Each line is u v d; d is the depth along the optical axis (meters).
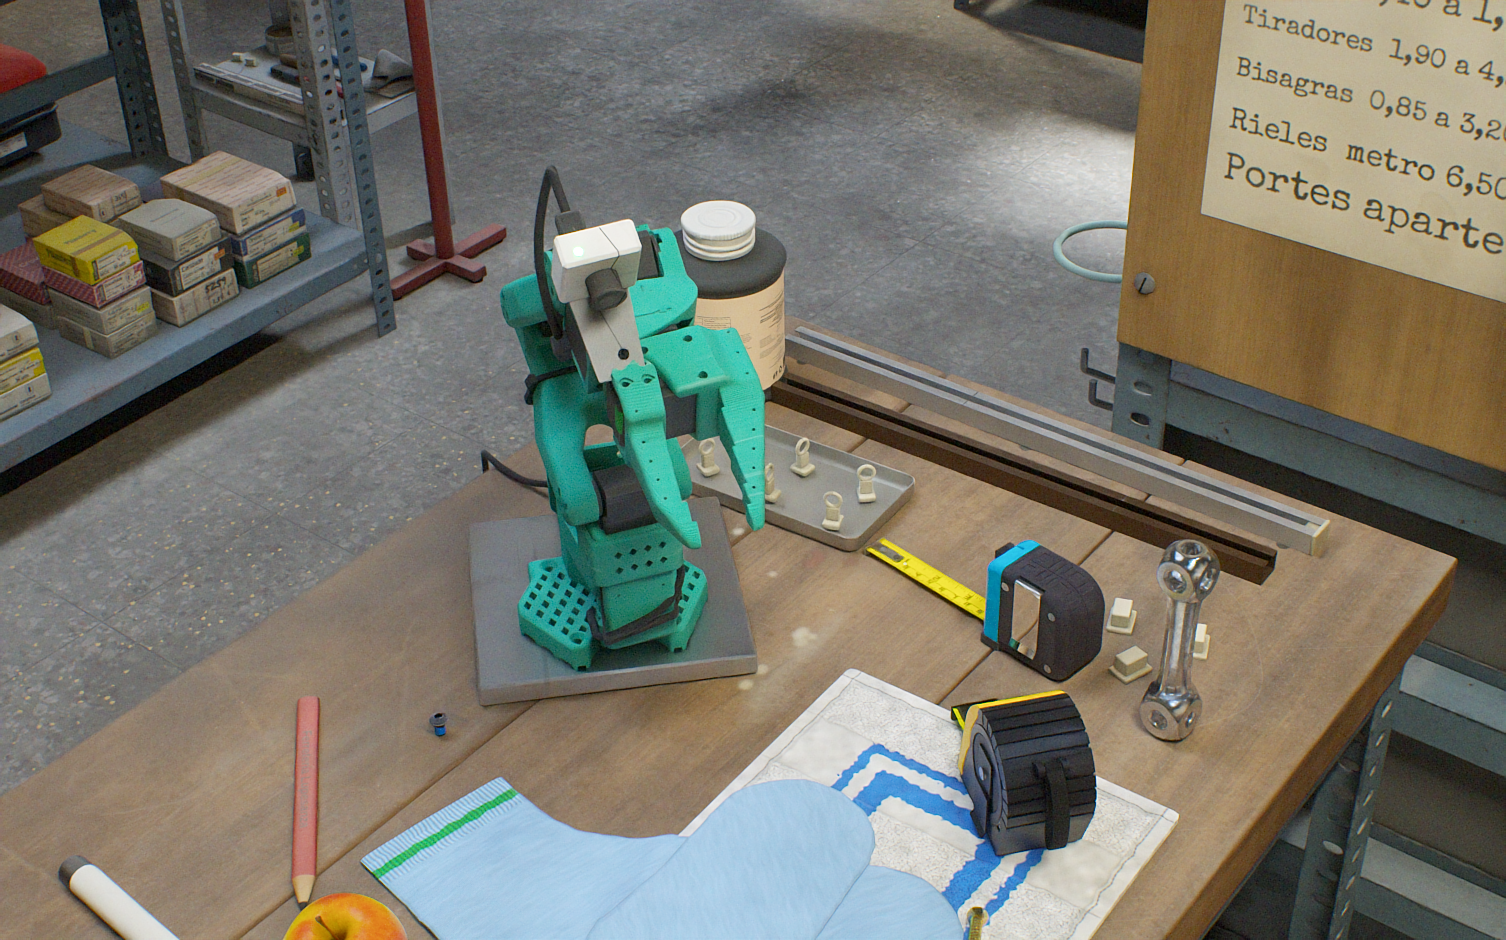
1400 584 1.186
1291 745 1.074
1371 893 1.433
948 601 1.185
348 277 3.120
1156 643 1.147
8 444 2.707
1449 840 1.423
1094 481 1.282
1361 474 1.273
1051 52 4.098
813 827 1.024
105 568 2.730
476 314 3.275
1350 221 1.177
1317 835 1.339
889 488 1.279
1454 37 1.086
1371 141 1.145
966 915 0.975
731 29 4.242
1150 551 1.219
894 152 3.732
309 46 3.137
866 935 0.958
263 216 3.010
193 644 2.590
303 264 3.097
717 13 4.318
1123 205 3.533
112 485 2.895
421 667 1.147
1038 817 0.976
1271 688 1.113
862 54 4.114
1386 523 1.331
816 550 1.229
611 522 1.046
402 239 3.497
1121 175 3.629
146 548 2.766
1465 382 1.179
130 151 3.542
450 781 1.069
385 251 3.163
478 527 1.232
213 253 2.951
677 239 1.348
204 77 3.407
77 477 2.914
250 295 3.021
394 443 2.966
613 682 1.120
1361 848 1.305
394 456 2.938
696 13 4.321
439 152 3.275
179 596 2.675
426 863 1.015
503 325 3.243
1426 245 1.153
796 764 1.066
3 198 3.404
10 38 4.306
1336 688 1.111
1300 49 1.146
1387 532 1.334
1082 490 1.262
